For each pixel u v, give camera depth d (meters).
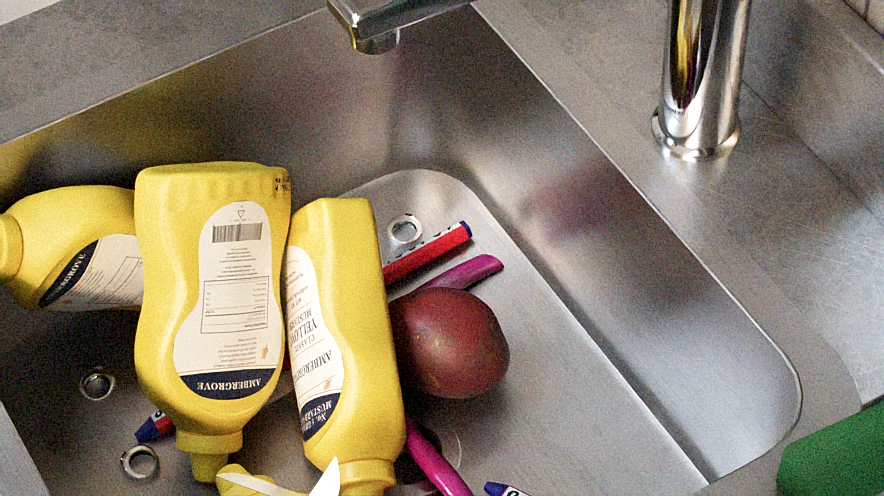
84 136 1.095
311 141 1.209
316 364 1.090
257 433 1.147
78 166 1.109
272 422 1.152
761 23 1.039
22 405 1.157
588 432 1.141
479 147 1.221
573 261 1.161
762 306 0.979
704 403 1.074
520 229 1.219
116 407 1.157
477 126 1.209
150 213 1.058
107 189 1.087
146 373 1.076
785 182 1.037
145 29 1.124
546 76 1.089
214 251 1.069
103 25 1.127
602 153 1.053
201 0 1.139
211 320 1.076
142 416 1.154
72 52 1.113
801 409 0.939
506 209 1.226
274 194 1.093
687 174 1.042
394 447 1.085
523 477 1.124
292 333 1.123
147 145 1.129
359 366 1.066
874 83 0.963
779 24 1.022
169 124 1.127
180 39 1.114
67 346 1.186
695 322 1.038
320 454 1.079
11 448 0.930
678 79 1.009
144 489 1.119
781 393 0.977
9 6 1.320
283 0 1.134
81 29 1.125
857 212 1.022
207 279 1.070
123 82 1.092
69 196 1.073
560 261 1.180
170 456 1.135
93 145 1.104
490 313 1.131
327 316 1.085
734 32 0.977
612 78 1.090
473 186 1.256
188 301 1.065
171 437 1.144
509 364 1.176
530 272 1.215
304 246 1.107
